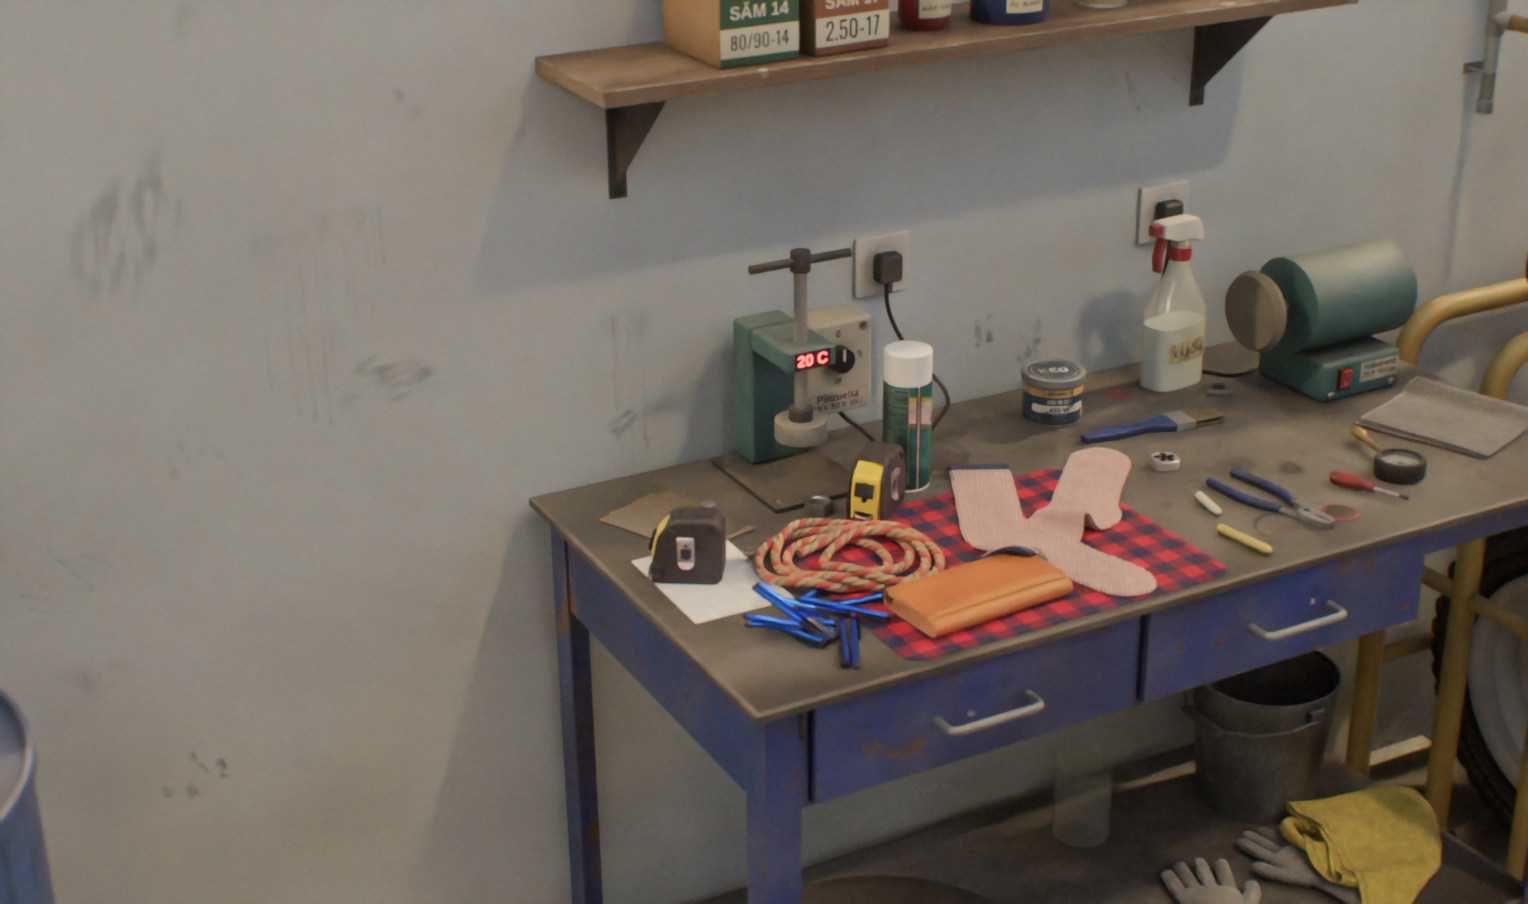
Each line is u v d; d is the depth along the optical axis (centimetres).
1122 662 243.0
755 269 255.5
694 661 230.2
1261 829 315.2
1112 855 312.3
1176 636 245.7
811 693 222.7
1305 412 291.4
